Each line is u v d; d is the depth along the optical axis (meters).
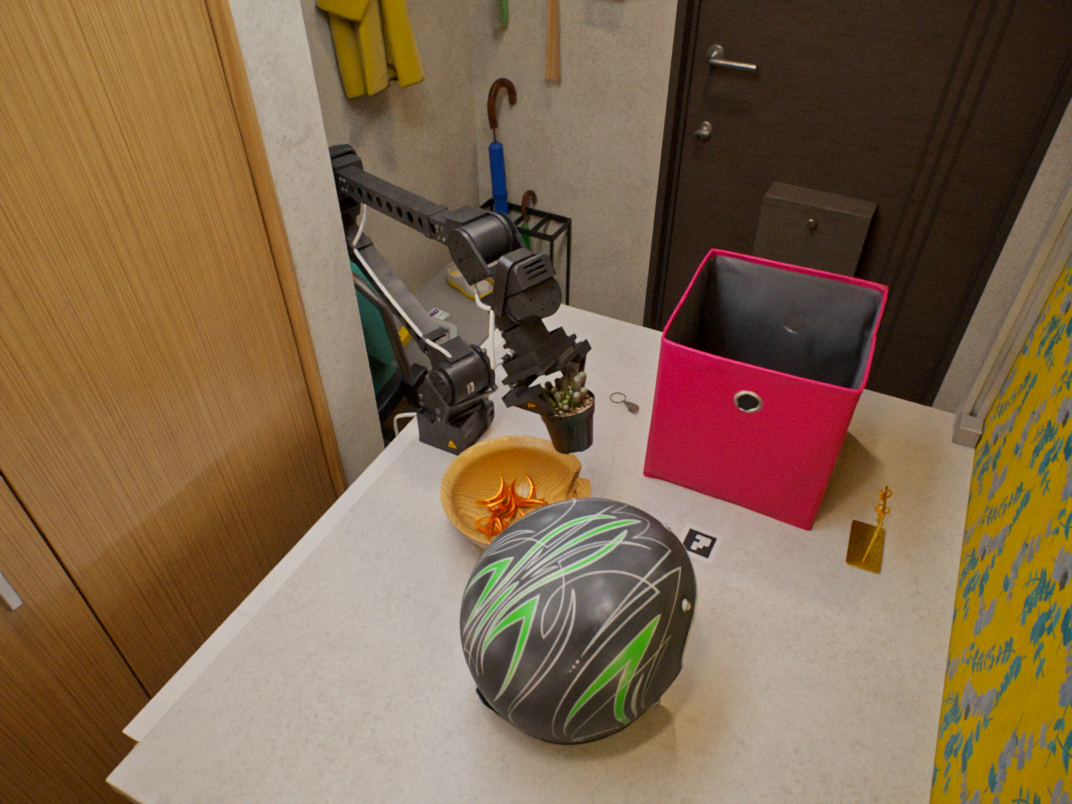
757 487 1.177
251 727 0.964
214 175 0.980
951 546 1.165
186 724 0.968
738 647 1.041
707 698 0.988
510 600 0.829
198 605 1.210
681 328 1.194
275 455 1.258
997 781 0.707
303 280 1.167
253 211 1.055
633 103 2.168
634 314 2.600
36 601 0.950
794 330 1.294
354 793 0.905
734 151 2.193
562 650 0.800
